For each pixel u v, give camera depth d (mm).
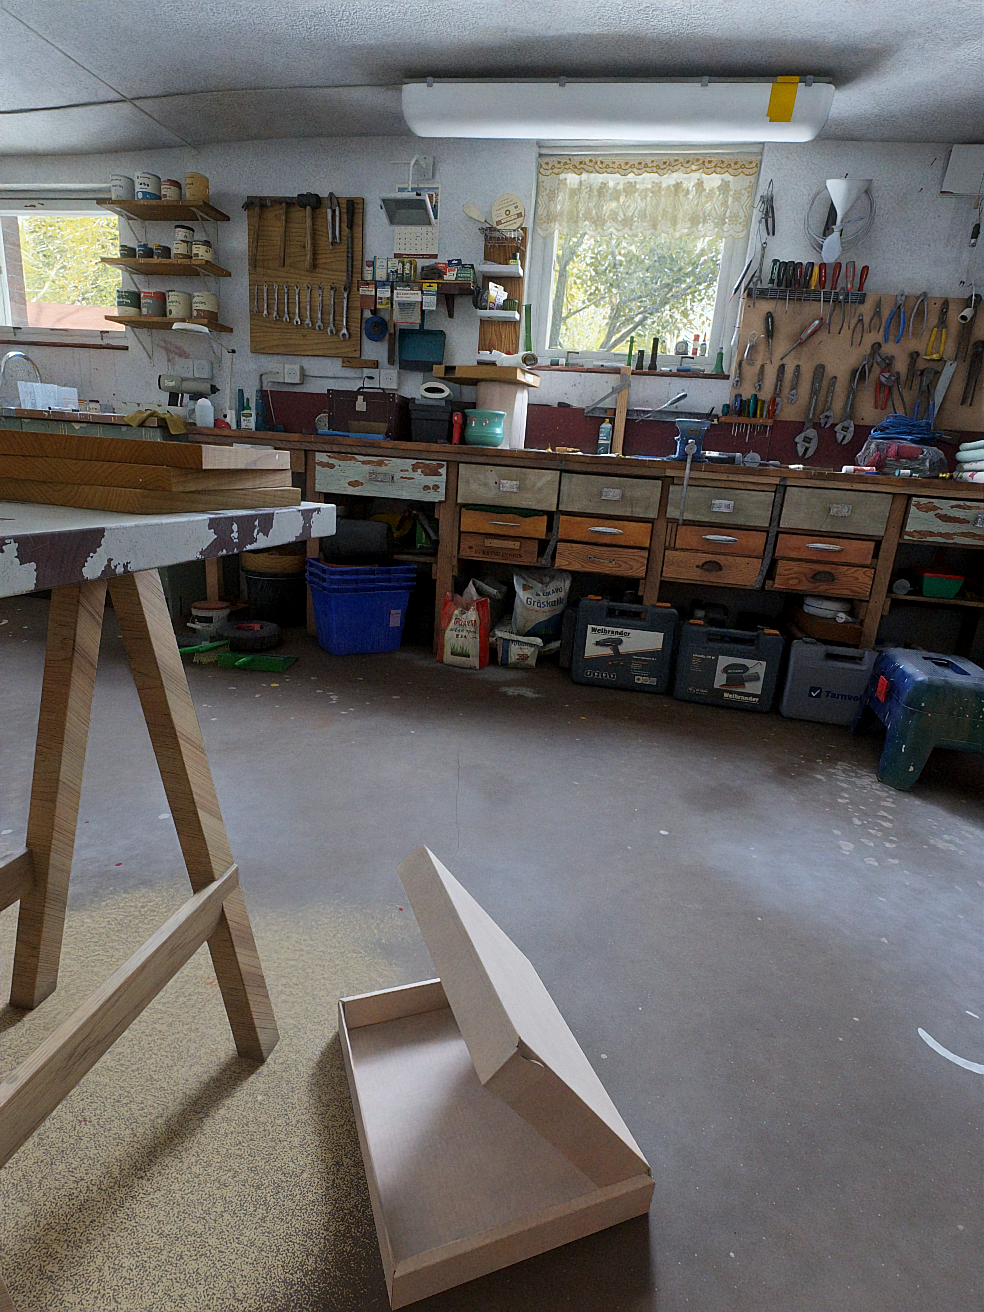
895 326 2765
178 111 2888
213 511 637
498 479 2686
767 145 2723
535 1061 640
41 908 920
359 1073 911
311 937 1164
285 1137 822
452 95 2467
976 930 1322
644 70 2358
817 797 1845
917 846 1625
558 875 1398
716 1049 998
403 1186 774
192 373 3424
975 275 2685
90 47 2459
